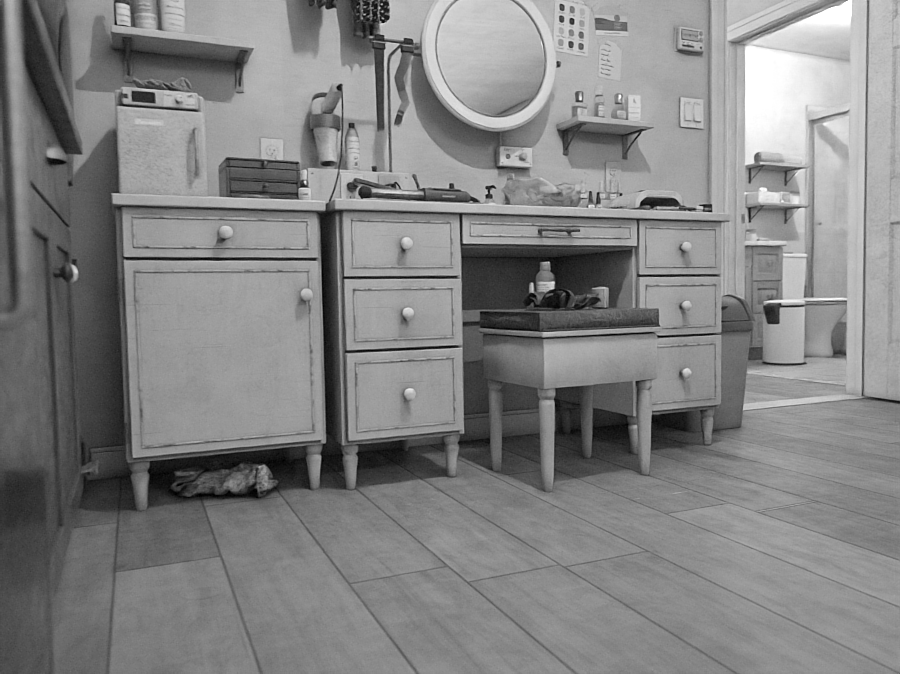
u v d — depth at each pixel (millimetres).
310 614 1185
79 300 2083
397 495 1884
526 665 1010
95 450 2109
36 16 824
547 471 1884
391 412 1938
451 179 2524
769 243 5259
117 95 1862
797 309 4902
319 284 1916
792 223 6046
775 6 4143
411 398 1927
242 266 1818
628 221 2214
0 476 578
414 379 1960
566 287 2598
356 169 2282
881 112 3263
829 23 5333
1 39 458
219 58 2186
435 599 1235
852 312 3482
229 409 1820
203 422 1797
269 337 1852
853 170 3449
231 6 2212
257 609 1208
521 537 1542
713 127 2950
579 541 1510
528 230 2078
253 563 1418
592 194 2755
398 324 1935
